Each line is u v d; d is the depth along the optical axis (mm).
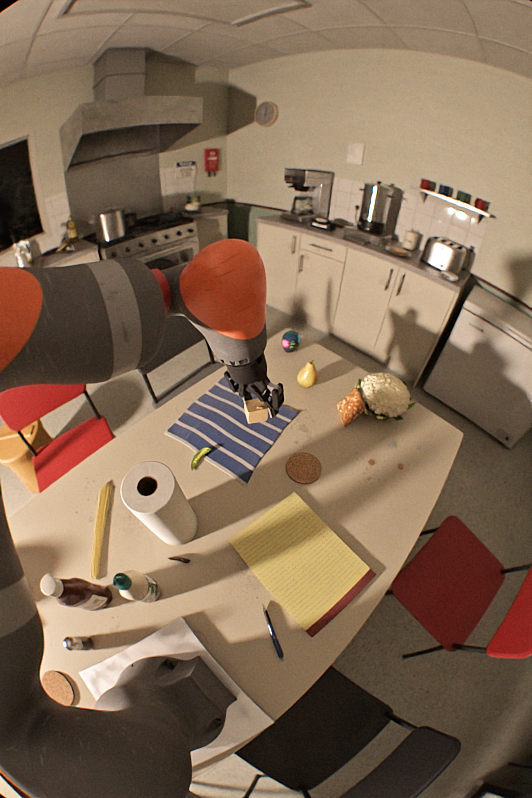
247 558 583
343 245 1807
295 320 2656
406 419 900
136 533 602
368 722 451
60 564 508
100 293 215
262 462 769
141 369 1132
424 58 763
